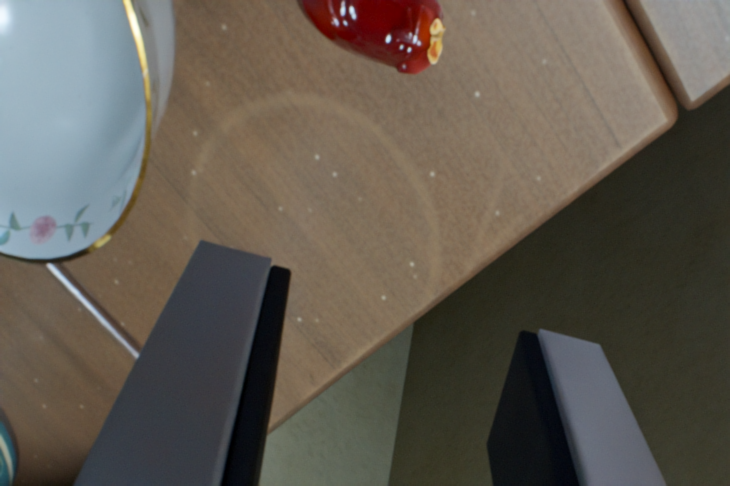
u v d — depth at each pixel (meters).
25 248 0.171
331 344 0.262
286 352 0.265
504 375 0.685
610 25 0.198
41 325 0.262
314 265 0.244
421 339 0.835
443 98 0.211
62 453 0.301
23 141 0.185
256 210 0.233
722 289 0.551
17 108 0.185
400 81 0.209
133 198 0.160
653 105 0.210
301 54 0.205
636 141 0.216
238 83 0.210
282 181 0.227
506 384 0.072
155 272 0.248
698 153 0.672
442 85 0.209
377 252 0.240
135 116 0.186
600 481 0.055
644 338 0.582
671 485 0.482
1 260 0.246
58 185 0.182
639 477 0.058
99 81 0.190
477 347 0.744
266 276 0.062
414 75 0.208
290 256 0.242
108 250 0.243
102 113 0.190
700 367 0.523
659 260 0.624
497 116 0.214
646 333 0.583
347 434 0.691
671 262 0.611
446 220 0.233
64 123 0.190
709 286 0.563
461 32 0.201
